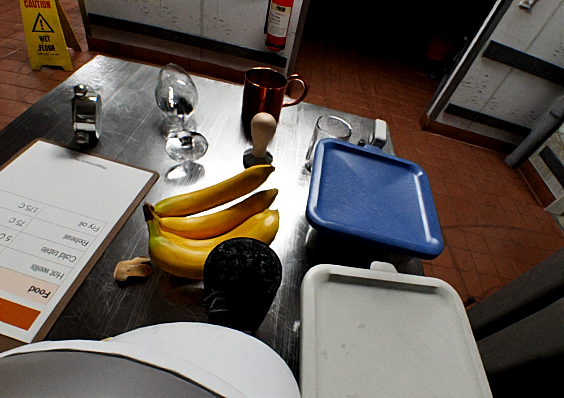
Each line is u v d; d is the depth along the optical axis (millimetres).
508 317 967
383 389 253
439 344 292
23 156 432
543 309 776
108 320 322
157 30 2151
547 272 887
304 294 287
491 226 2010
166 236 349
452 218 1965
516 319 947
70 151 459
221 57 2306
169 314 342
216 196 404
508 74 2201
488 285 1654
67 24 2053
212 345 74
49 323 302
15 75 1921
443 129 2632
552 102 2331
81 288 336
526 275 1008
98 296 336
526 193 2414
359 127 714
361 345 275
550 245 2033
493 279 1693
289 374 83
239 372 66
